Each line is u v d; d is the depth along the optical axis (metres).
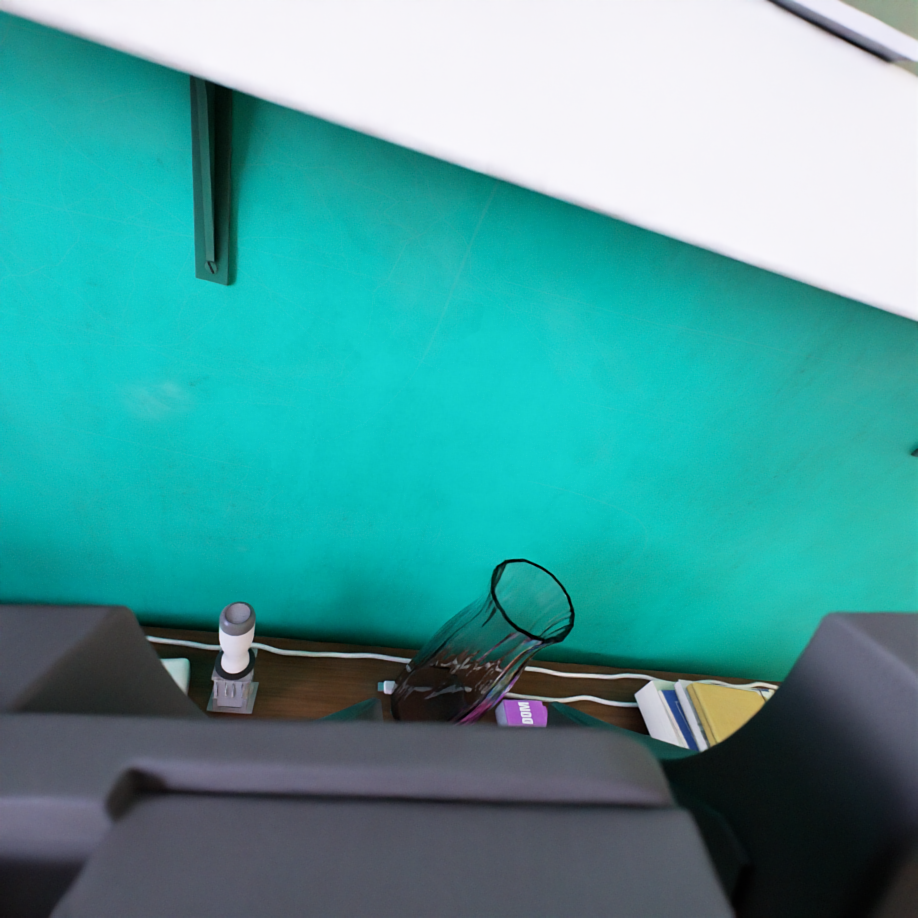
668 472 0.397
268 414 0.335
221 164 0.234
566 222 0.266
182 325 0.290
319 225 0.259
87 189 0.241
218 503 0.388
